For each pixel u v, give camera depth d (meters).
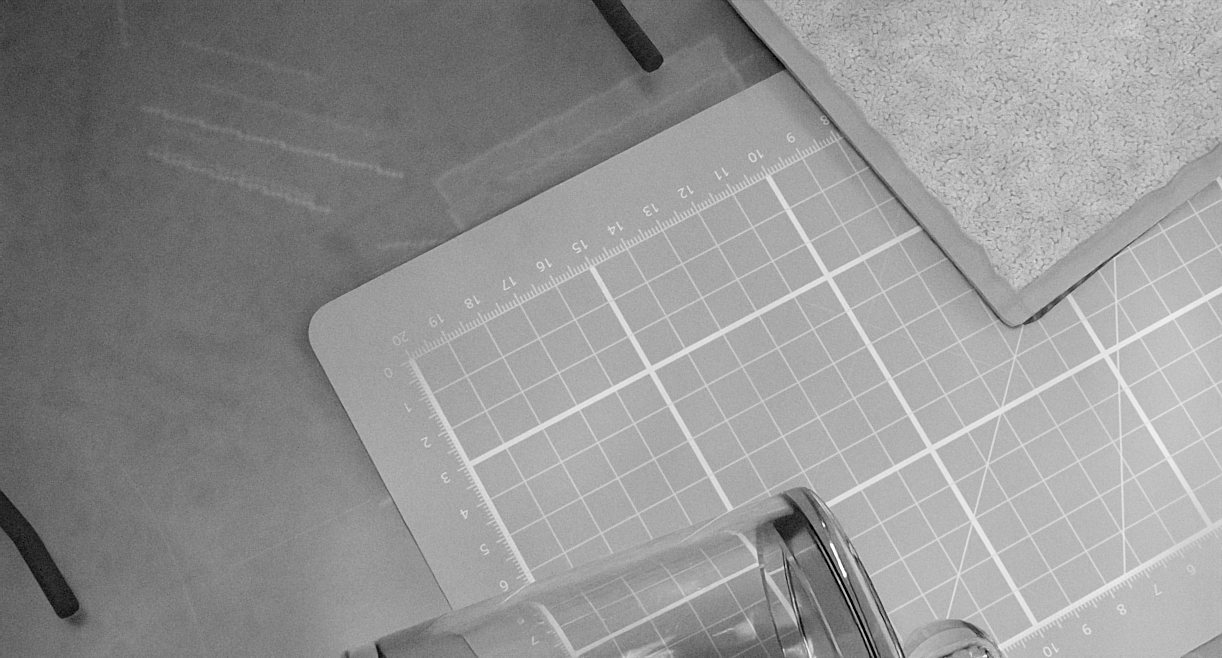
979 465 0.632
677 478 0.631
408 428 0.635
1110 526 0.628
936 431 0.635
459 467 0.632
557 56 0.667
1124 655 0.619
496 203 0.655
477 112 0.663
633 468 0.632
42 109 0.663
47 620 0.623
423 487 0.631
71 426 0.638
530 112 0.663
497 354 0.641
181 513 0.631
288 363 0.643
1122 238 0.645
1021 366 0.640
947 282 0.646
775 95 0.661
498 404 0.637
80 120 0.662
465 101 0.663
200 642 0.622
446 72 0.666
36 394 0.640
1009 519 0.629
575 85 0.665
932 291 0.646
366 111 0.663
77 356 0.643
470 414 0.636
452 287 0.646
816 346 0.641
